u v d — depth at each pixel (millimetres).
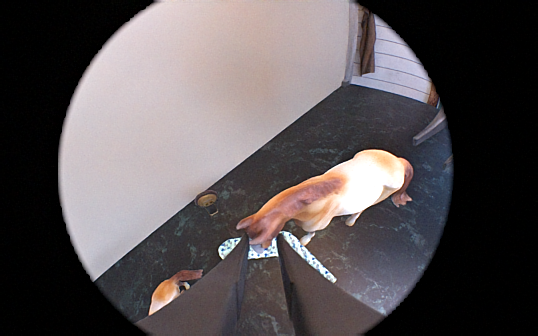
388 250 412
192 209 619
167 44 367
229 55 491
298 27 623
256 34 517
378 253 414
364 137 728
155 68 375
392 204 498
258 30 515
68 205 347
